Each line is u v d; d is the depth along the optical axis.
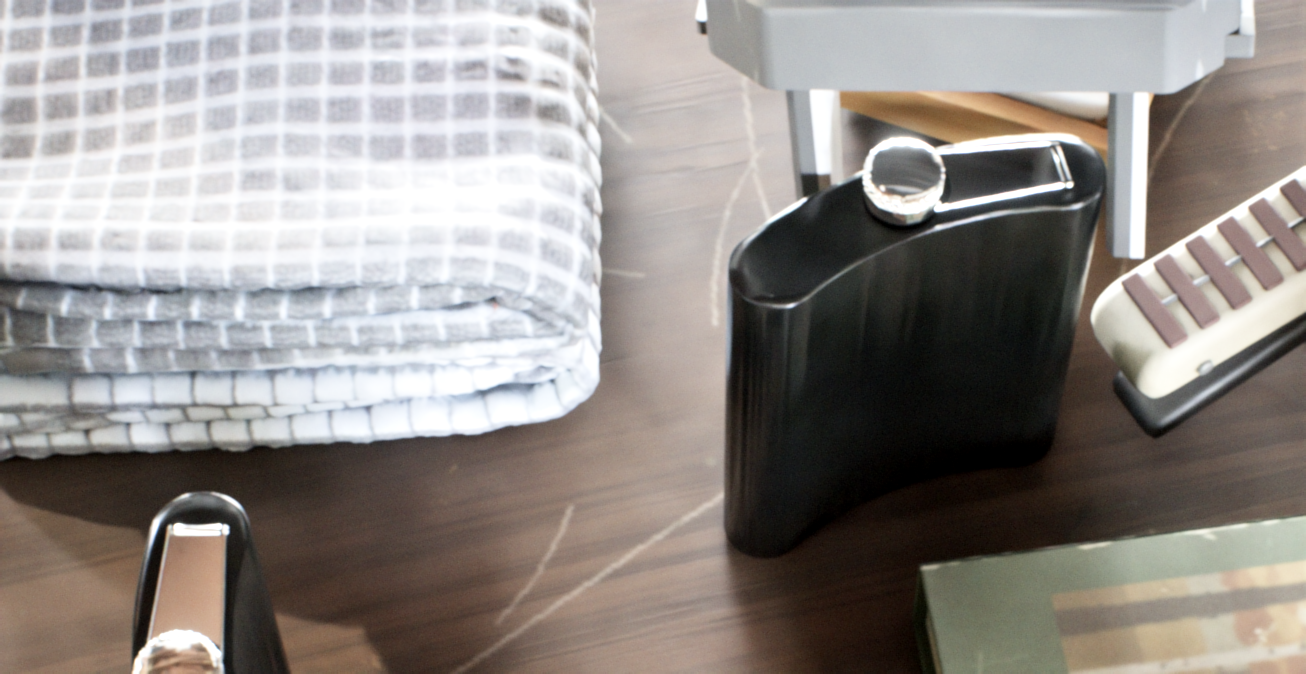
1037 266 0.697
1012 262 0.694
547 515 0.772
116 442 0.770
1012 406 0.754
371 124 0.750
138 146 0.751
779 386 0.691
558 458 0.781
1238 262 0.738
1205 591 0.732
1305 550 0.739
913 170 0.665
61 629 0.752
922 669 0.753
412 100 0.752
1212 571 0.735
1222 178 0.831
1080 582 0.733
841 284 0.670
